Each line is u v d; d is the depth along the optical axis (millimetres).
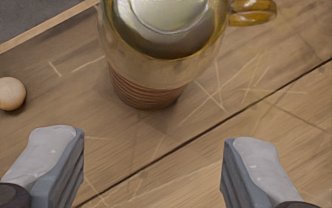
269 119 415
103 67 408
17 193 86
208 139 409
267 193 95
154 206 398
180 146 435
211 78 415
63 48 407
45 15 1318
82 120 402
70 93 403
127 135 403
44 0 1323
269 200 92
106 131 402
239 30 422
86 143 399
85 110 403
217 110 412
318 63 425
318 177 412
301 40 426
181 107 410
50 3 1324
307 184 411
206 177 404
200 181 404
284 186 98
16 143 395
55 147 107
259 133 413
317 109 420
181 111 409
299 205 88
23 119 398
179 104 410
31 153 105
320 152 415
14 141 395
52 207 90
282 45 424
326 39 428
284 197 92
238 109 414
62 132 115
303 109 419
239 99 415
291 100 419
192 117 409
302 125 417
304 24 428
